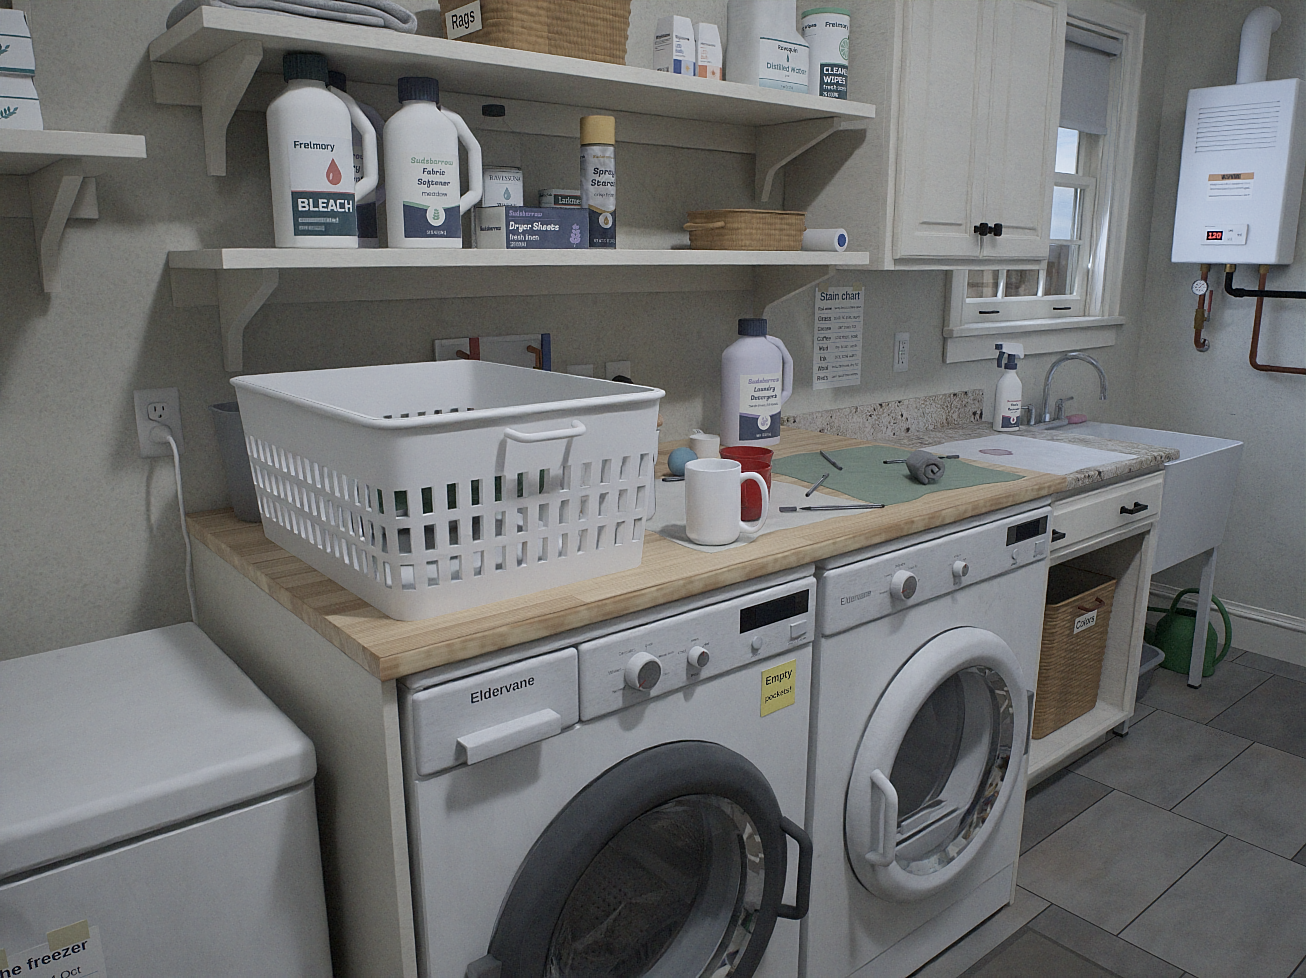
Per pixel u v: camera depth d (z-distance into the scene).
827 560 1.554
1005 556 1.887
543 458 1.244
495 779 1.215
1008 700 1.935
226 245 1.652
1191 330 3.667
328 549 1.333
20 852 1.009
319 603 1.246
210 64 1.507
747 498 1.605
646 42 2.118
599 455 1.300
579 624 1.244
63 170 1.213
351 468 1.190
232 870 1.166
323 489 1.284
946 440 2.809
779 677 1.527
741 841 1.519
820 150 2.349
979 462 2.115
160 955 1.127
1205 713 3.148
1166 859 2.375
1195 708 3.184
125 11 1.495
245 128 1.638
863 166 2.259
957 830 1.948
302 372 1.577
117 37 1.494
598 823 1.278
